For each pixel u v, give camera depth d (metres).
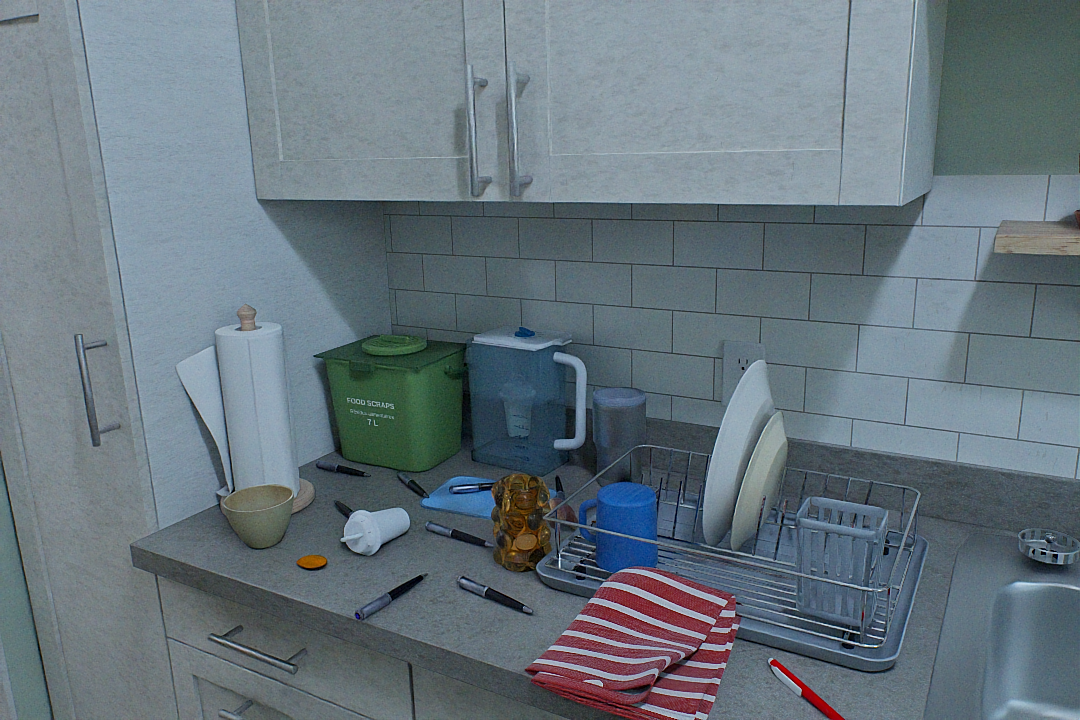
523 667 0.937
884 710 0.851
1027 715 1.099
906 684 0.890
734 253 1.347
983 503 1.232
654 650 0.912
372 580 1.136
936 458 1.266
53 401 1.358
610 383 1.516
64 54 1.129
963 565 1.124
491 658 0.956
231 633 1.210
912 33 0.882
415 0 1.172
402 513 1.253
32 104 1.203
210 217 1.333
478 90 1.146
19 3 1.152
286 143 1.353
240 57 1.351
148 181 1.233
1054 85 1.086
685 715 0.835
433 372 1.473
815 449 1.339
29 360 1.365
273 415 1.318
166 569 1.230
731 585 1.034
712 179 1.013
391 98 1.230
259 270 1.429
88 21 1.133
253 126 1.370
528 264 1.544
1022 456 1.206
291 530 1.292
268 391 1.308
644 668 0.880
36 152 1.225
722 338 1.391
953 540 1.201
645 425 1.401
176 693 1.362
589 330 1.512
